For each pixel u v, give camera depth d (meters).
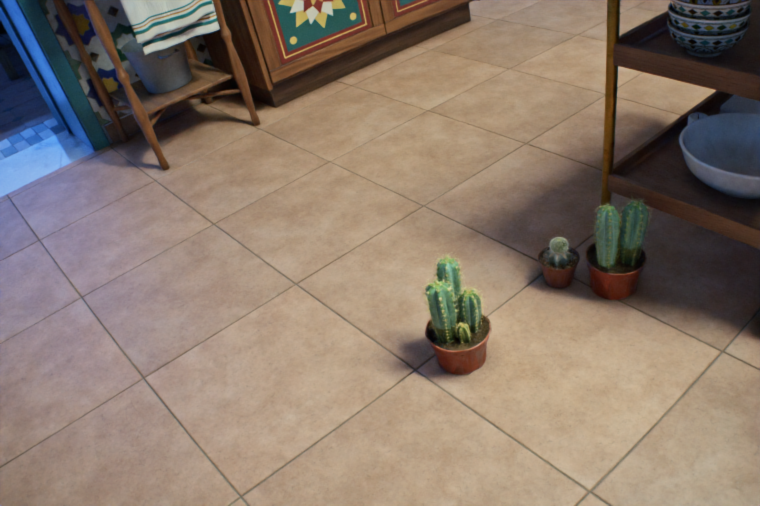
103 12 2.072
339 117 2.152
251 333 1.382
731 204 1.168
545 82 2.127
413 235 1.567
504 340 1.253
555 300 1.316
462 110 2.052
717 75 0.952
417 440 1.101
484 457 1.052
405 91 2.235
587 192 1.594
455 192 1.685
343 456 1.098
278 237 1.651
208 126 2.273
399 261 1.497
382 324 1.342
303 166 1.924
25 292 1.643
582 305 1.292
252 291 1.496
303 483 1.066
